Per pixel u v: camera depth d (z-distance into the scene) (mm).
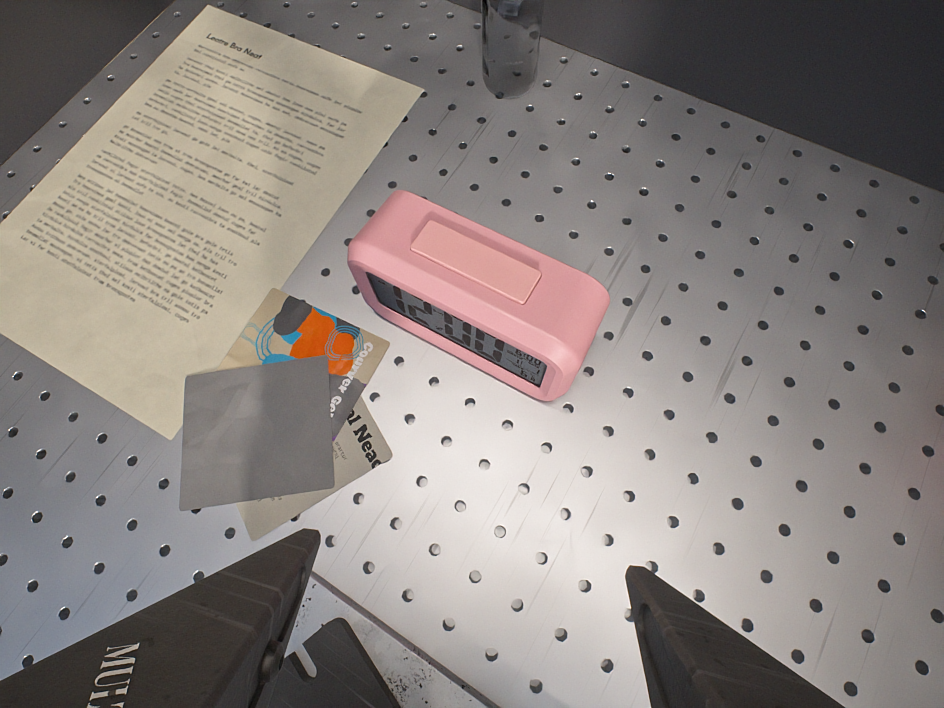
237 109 384
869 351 297
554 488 280
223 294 332
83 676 62
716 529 269
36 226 358
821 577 259
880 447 279
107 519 287
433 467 288
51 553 283
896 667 244
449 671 250
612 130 360
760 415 288
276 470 290
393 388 304
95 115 390
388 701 235
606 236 332
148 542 282
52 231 355
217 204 356
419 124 371
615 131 359
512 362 274
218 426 301
